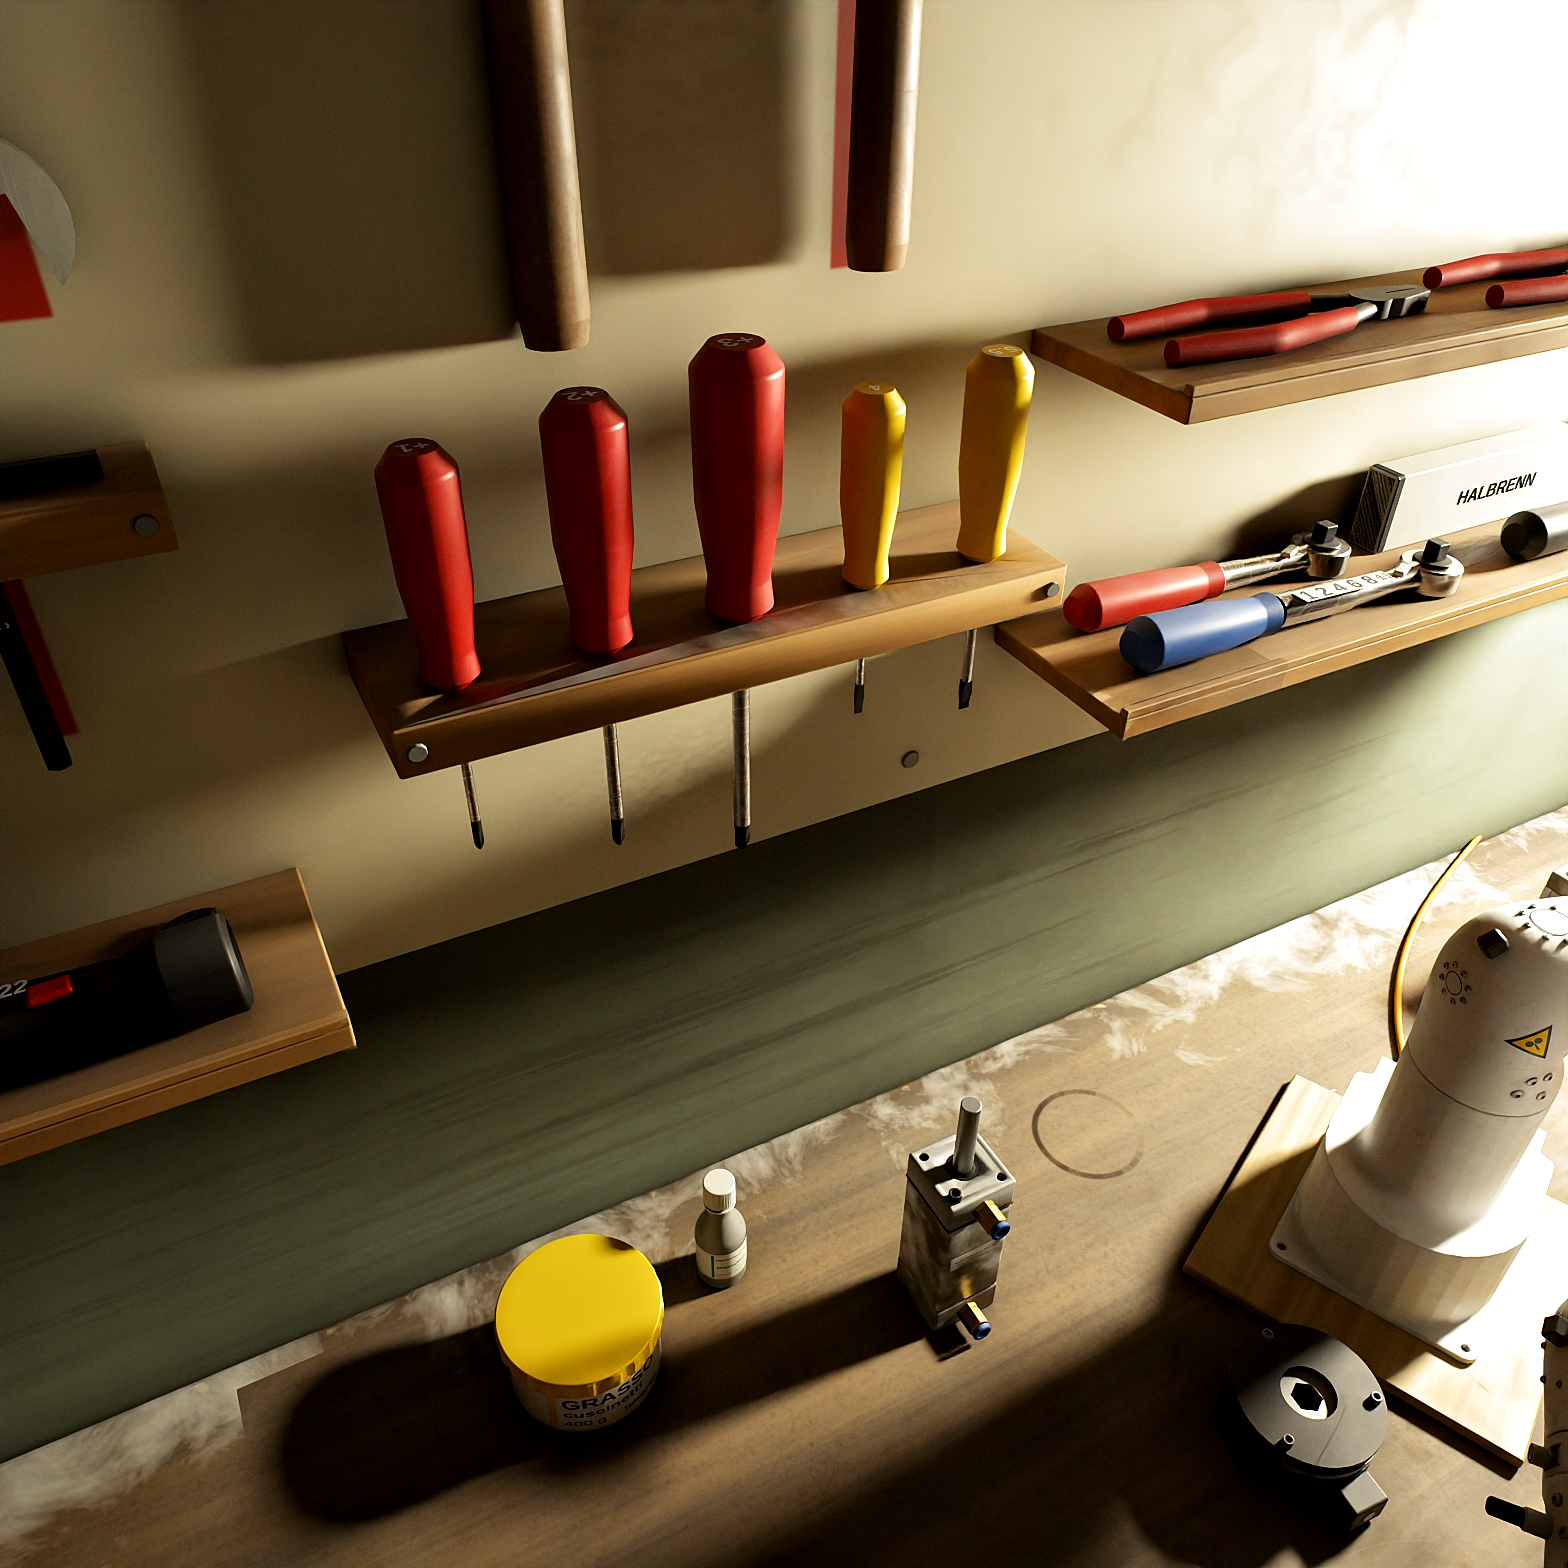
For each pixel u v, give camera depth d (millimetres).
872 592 556
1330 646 675
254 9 399
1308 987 1038
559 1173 821
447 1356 773
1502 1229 757
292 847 565
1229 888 1031
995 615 576
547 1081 769
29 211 383
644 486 553
